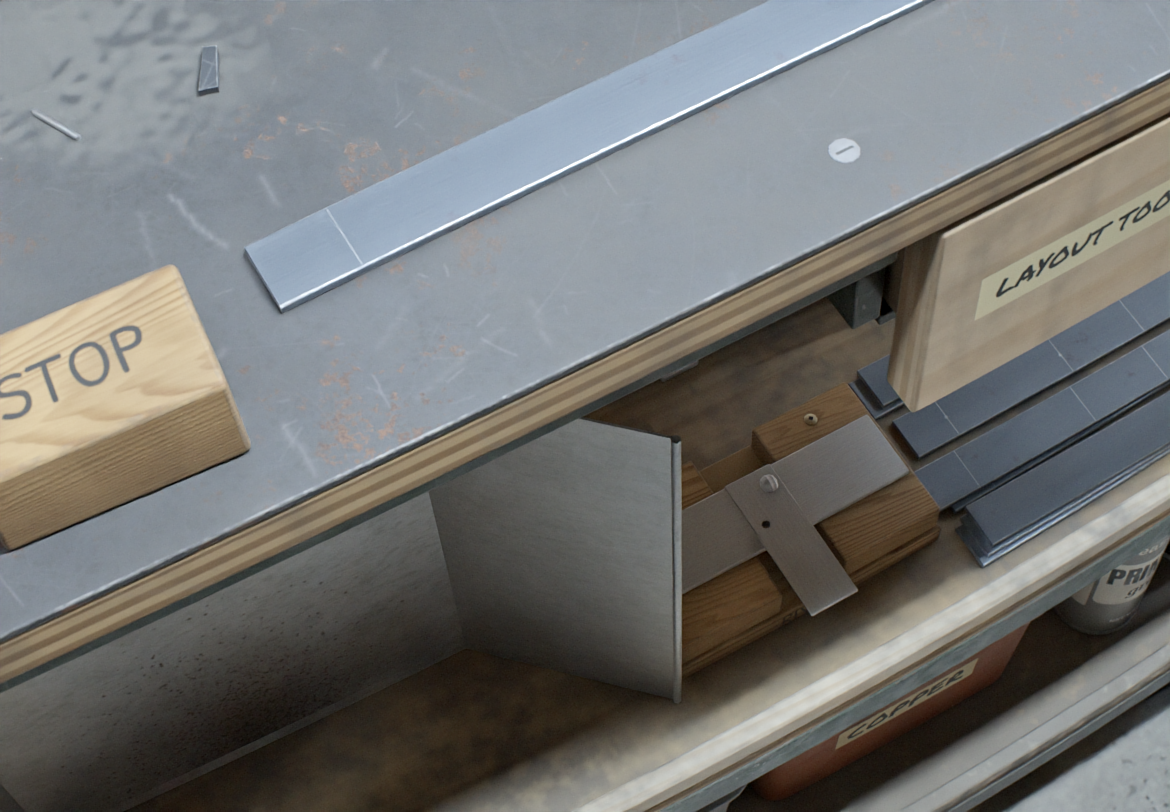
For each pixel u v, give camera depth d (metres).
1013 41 0.516
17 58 0.568
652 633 0.776
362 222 0.505
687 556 0.832
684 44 0.527
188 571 0.463
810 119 0.508
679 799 0.808
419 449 0.468
